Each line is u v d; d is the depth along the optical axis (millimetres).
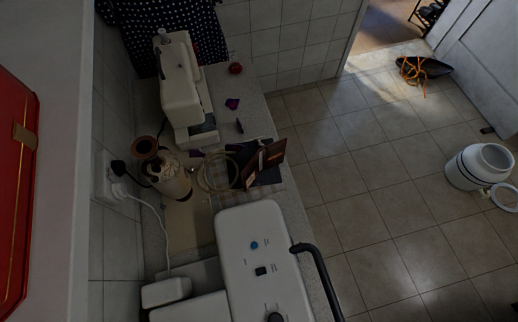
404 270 1521
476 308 1427
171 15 1063
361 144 1903
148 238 898
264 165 958
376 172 1802
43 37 311
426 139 1908
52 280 191
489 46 1824
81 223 219
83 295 200
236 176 976
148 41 1151
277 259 682
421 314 1422
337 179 1786
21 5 340
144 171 652
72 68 287
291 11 1537
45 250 201
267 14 1513
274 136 1068
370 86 2144
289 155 1878
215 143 1046
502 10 1693
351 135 1939
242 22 1517
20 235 194
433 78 2164
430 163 1821
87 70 299
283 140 845
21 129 226
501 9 1697
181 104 803
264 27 1586
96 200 679
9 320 180
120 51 1177
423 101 2062
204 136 988
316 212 1688
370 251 1573
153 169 714
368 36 2409
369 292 1475
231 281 661
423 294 1464
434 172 1790
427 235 1606
